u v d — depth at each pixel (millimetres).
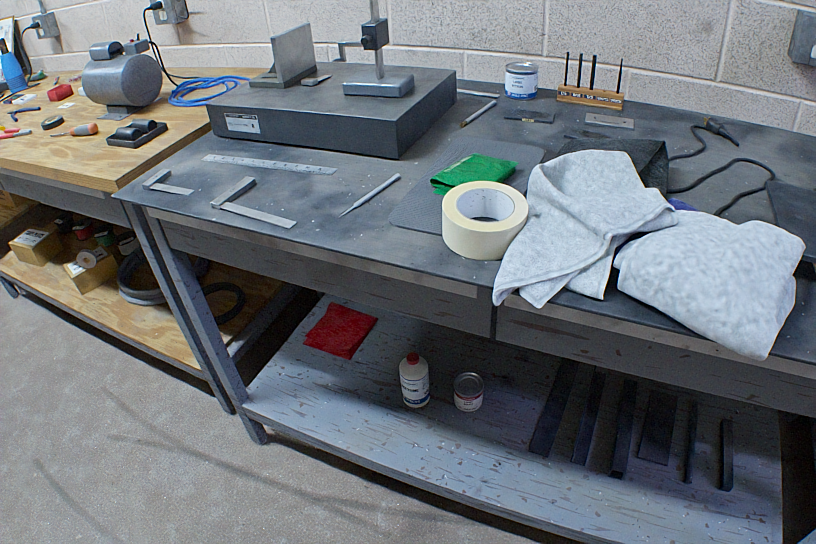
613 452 1100
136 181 934
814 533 736
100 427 1515
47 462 1398
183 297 1080
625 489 1055
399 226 736
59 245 1975
